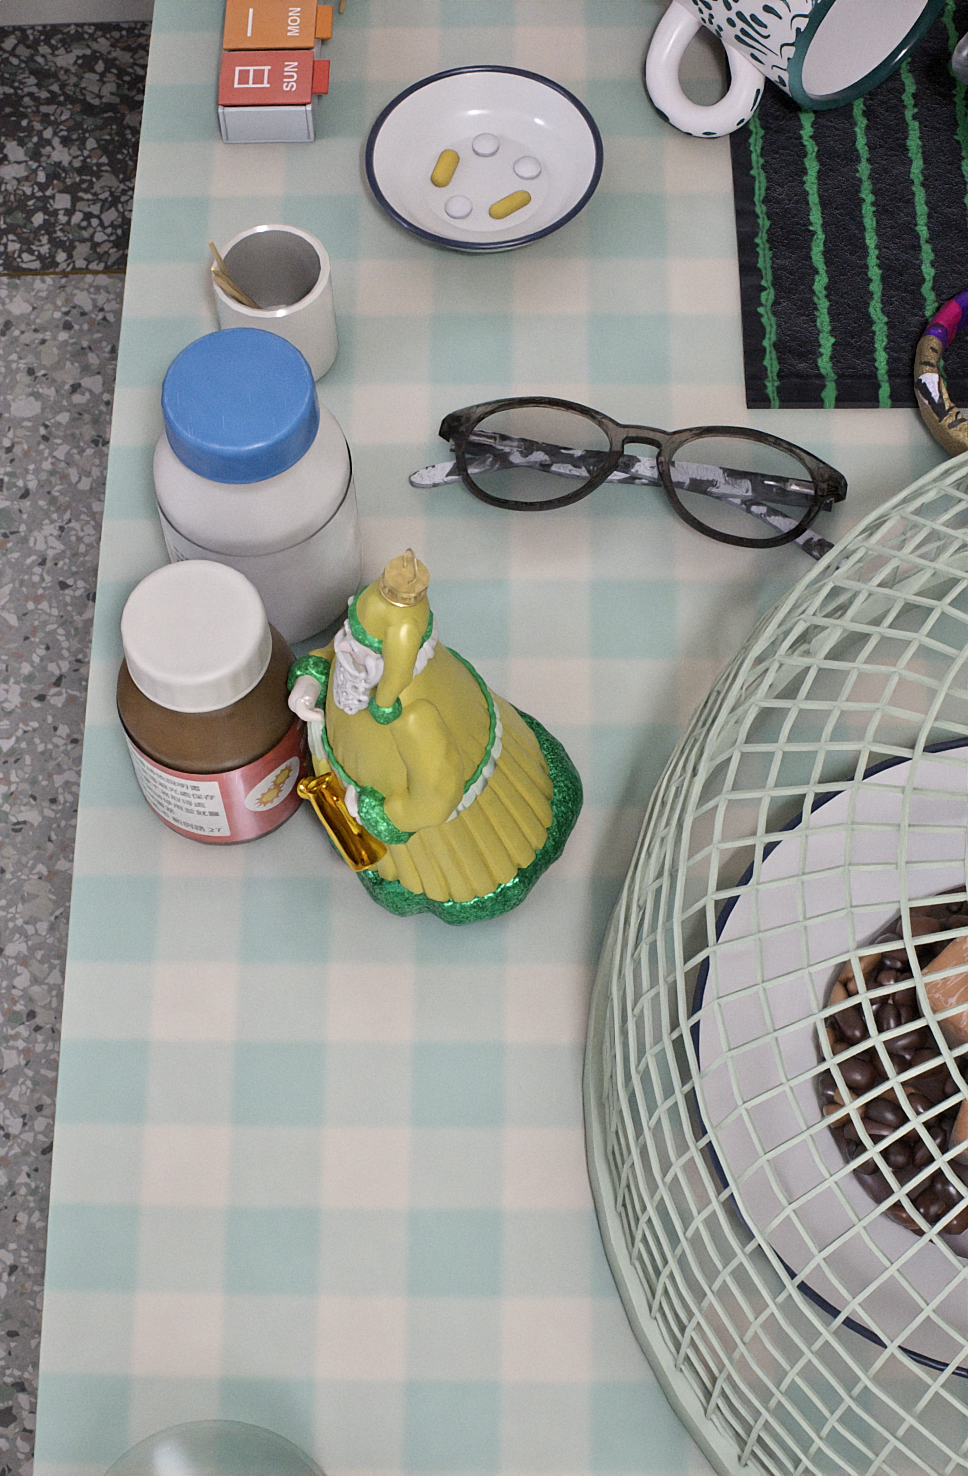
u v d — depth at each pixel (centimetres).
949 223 102.9
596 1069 88.3
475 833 87.7
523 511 98.5
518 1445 84.3
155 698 85.8
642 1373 85.2
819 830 76.3
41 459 188.8
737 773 93.9
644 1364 85.3
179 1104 89.4
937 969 84.3
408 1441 84.5
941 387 97.7
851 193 103.6
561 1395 85.0
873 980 88.0
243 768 88.1
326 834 93.3
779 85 102.7
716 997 76.3
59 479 188.1
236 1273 86.9
